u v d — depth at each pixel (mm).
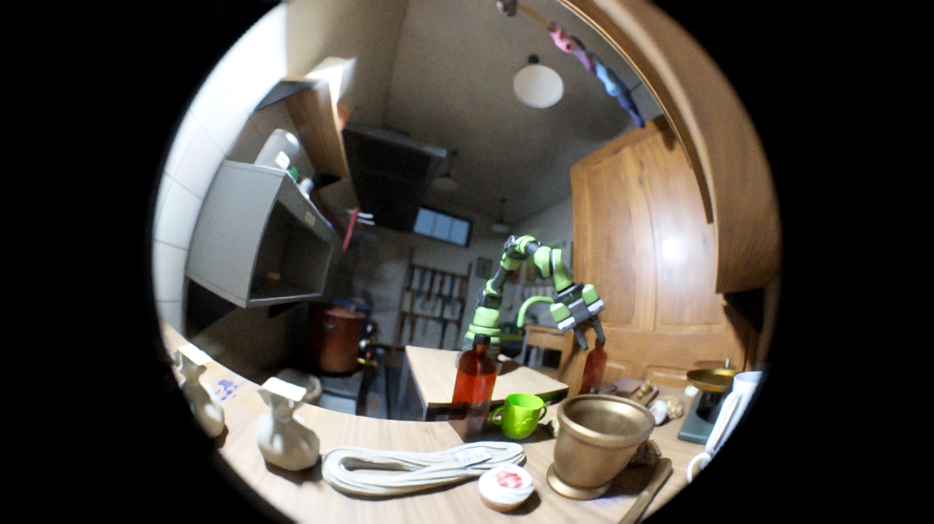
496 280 663
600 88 1089
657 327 620
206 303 210
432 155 1271
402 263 3398
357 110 1112
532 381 594
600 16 94
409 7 648
